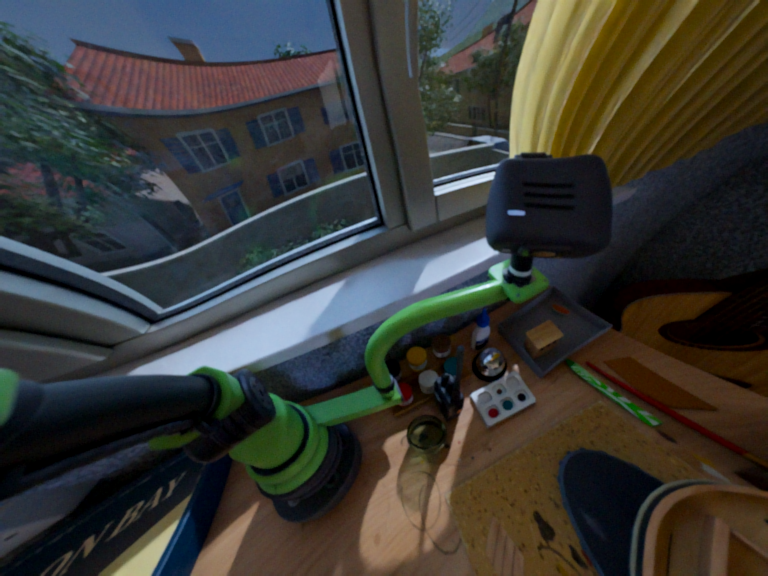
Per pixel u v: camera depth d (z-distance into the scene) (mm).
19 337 345
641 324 786
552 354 492
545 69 294
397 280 457
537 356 496
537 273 266
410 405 487
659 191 712
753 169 780
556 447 368
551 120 333
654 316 763
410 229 496
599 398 412
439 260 477
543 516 325
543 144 358
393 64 308
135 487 420
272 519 377
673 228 887
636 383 422
